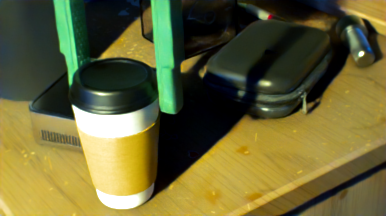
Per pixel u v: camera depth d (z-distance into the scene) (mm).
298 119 649
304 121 646
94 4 893
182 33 492
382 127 634
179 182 574
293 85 634
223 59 657
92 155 516
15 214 545
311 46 676
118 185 526
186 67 742
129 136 500
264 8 867
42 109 610
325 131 631
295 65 645
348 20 758
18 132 644
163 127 640
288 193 566
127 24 839
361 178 643
